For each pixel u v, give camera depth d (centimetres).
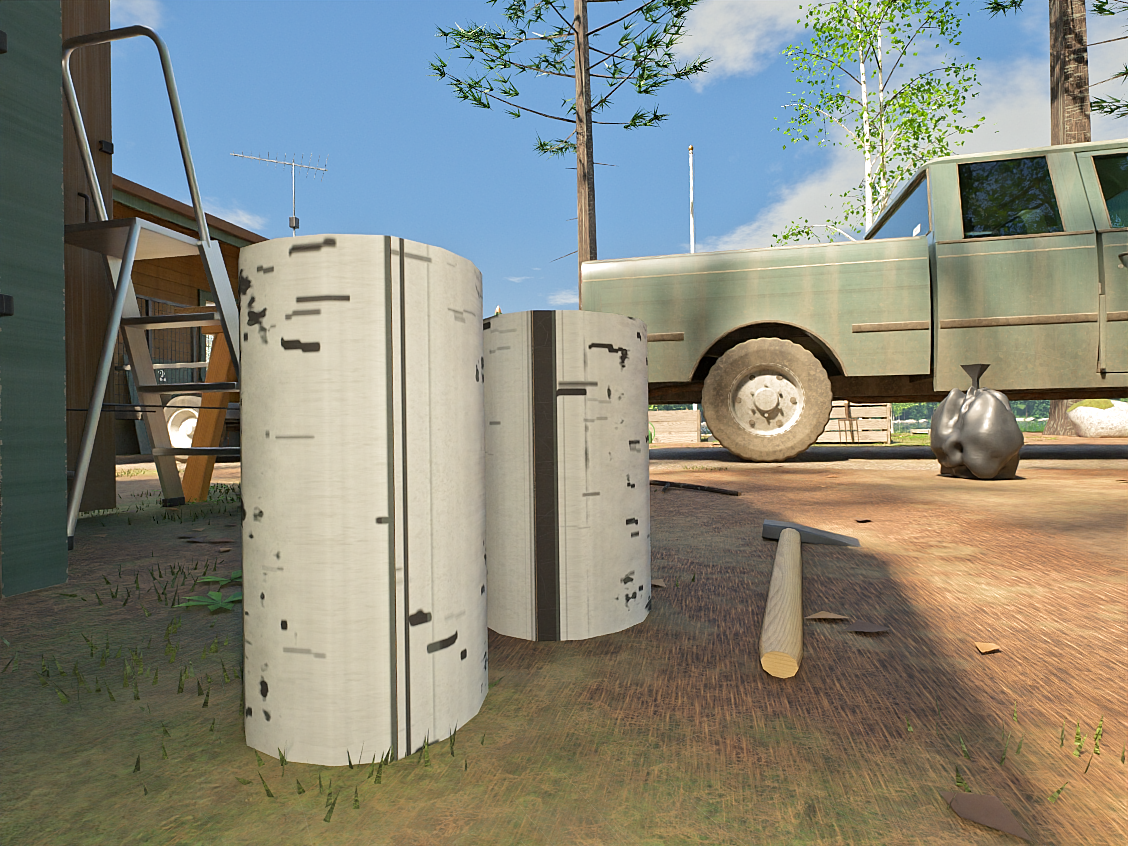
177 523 163.9
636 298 390.2
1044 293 340.4
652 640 69.6
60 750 47.4
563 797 40.4
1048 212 459.2
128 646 70.2
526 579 70.5
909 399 416.1
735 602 83.9
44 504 97.4
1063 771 42.5
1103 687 55.7
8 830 37.9
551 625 69.9
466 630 51.0
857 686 56.7
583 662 63.4
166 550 126.7
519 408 70.9
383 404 45.2
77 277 176.6
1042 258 341.3
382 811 39.2
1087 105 890.2
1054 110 921.0
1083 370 339.2
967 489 216.4
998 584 91.0
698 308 381.5
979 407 247.8
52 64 99.7
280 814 39.1
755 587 91.4
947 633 70.4
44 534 97.4
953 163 369.1
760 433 377.1
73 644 71.1
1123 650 64.5
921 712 51.4
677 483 231.0
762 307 373.2
